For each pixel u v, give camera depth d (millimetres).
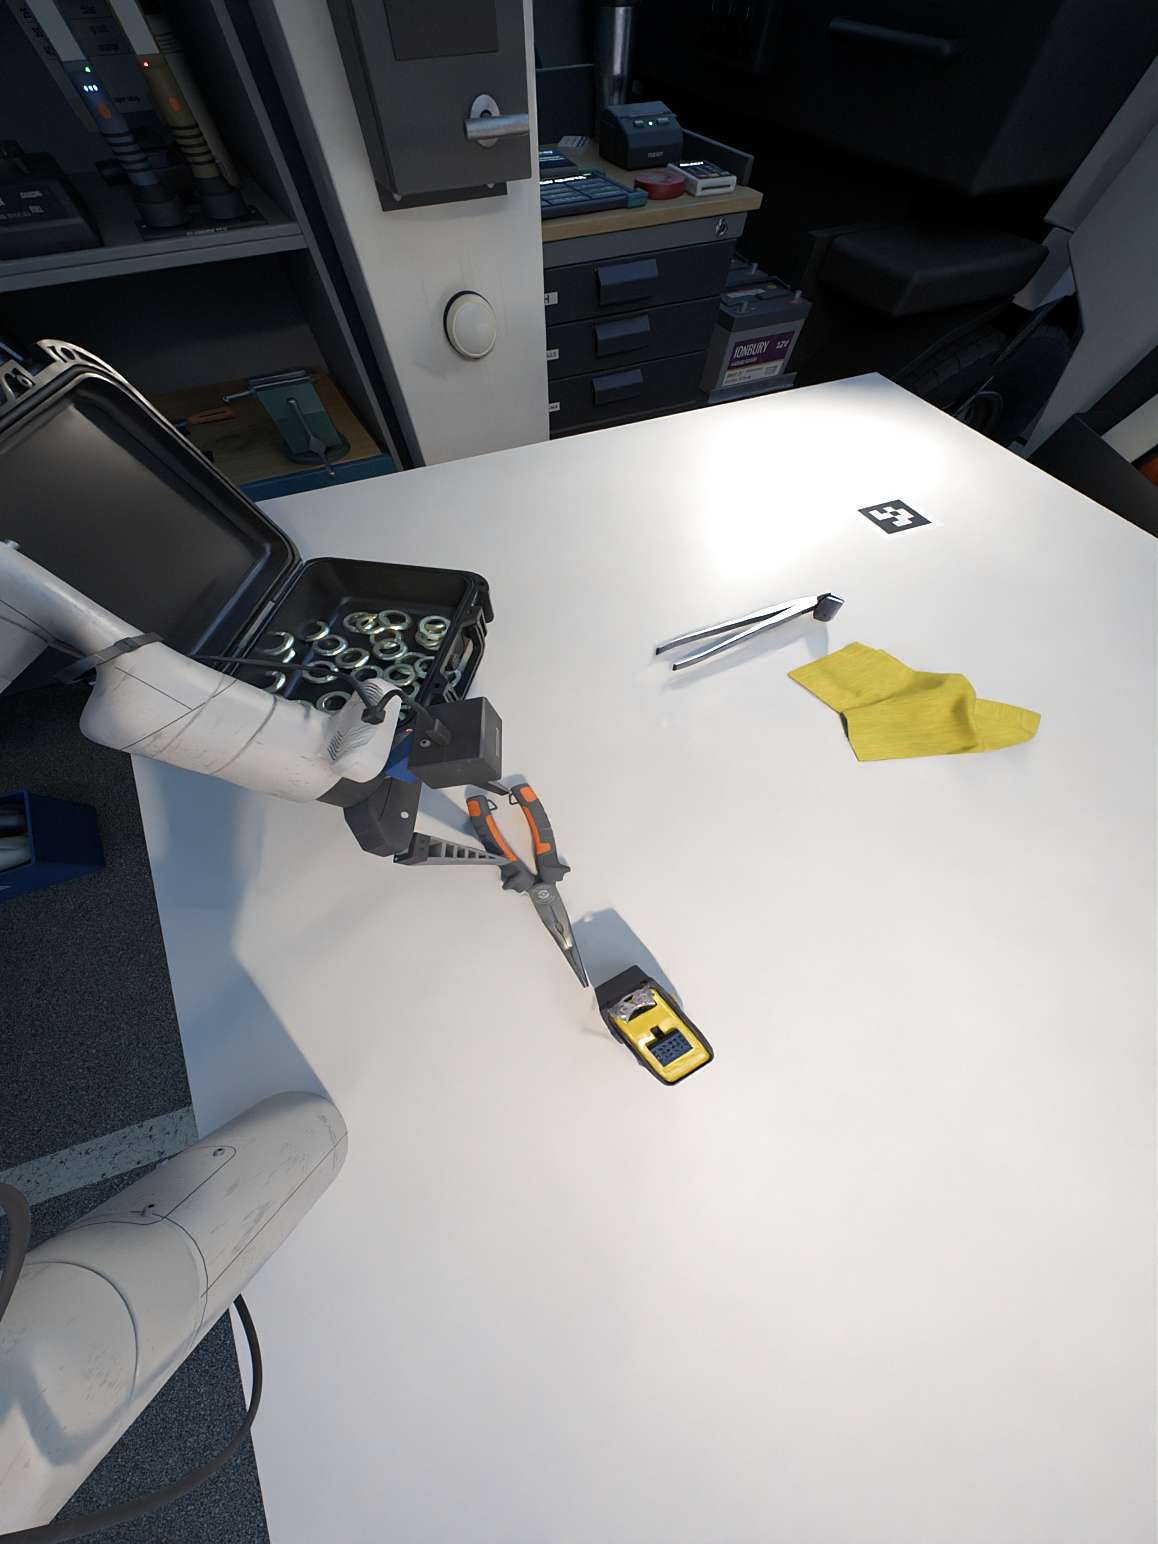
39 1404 147
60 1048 1074
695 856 419
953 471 660
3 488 308
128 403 349
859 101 918
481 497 645
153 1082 1043
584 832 430
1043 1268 298
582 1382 279
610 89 865
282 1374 281
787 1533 253
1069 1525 254
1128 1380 277
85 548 350
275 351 1052
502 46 433
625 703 493
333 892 408
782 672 508
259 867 419
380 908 402
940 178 882
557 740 474
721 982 374
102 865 1251
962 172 853
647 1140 329
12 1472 140
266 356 1055
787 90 1006
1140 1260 300
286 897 407
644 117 829
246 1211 236
